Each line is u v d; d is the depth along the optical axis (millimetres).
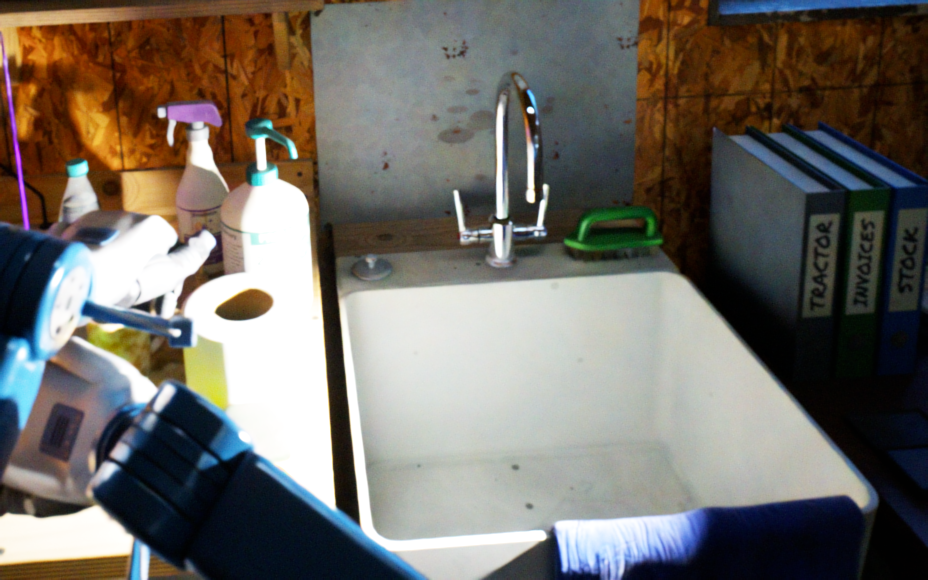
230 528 477
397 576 477
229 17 1480
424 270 1379
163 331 566
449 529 1244
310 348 1122
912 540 961
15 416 526
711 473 1233
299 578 469
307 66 1505
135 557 540
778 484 1065
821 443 979
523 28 1504
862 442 1098
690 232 1607
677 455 1341
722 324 1203
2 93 1490
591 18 1505
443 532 1239
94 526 850
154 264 713
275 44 1370
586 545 850
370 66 1506
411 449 1370
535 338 1350
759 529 856
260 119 1177
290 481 497
